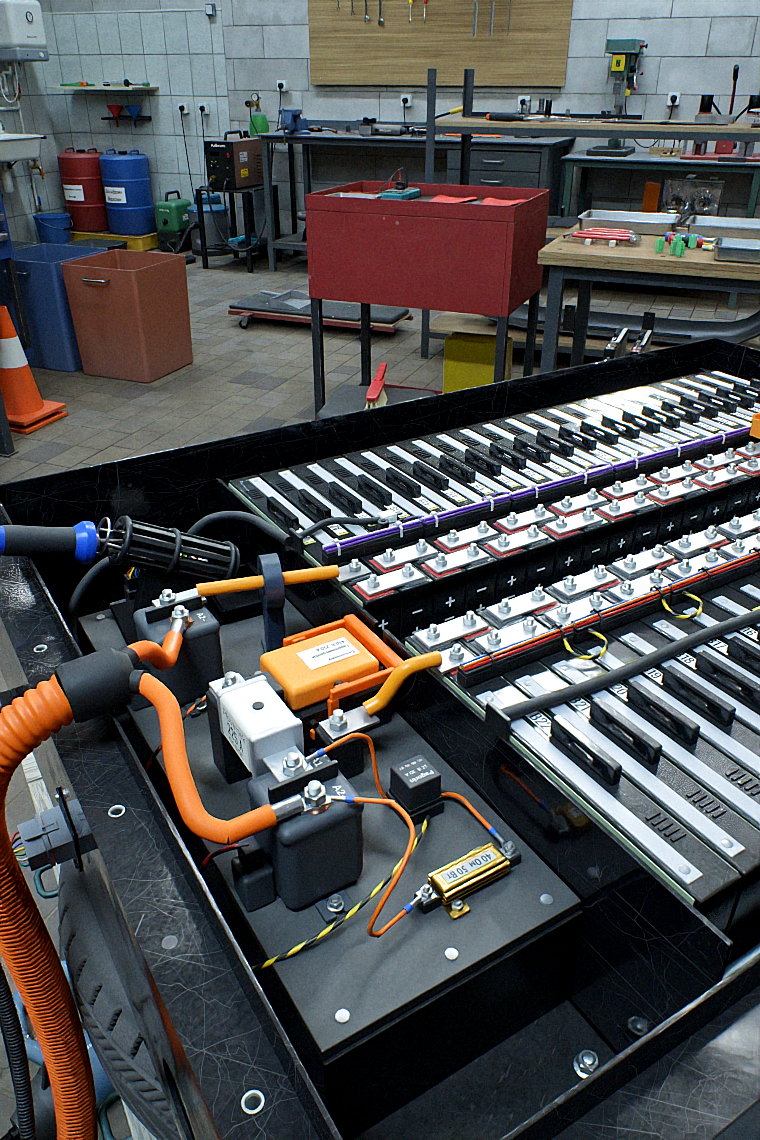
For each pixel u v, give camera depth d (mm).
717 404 1166
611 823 521
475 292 2643
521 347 4078
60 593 997
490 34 5441
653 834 511
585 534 854
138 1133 714
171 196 6905
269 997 611
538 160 5159
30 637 683
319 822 522
